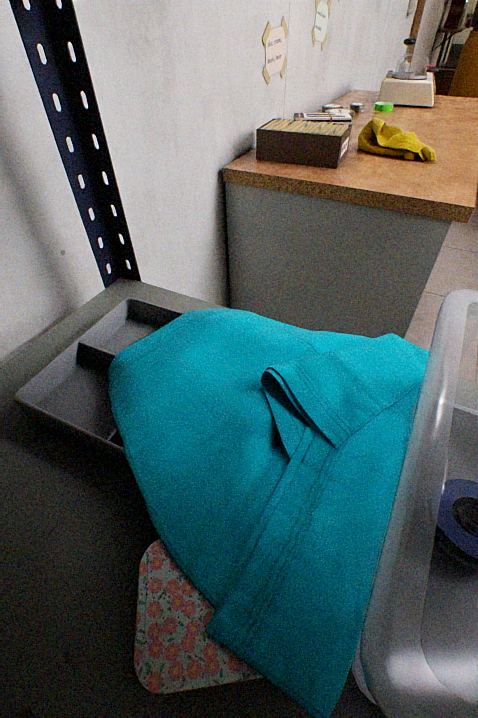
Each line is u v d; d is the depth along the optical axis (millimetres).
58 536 258
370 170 751
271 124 798
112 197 422
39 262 475
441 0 3081
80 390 352
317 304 912
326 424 286
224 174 789
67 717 190
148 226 646
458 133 961
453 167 760
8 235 427
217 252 908
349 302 863
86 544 254
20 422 331
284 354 341
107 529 261
